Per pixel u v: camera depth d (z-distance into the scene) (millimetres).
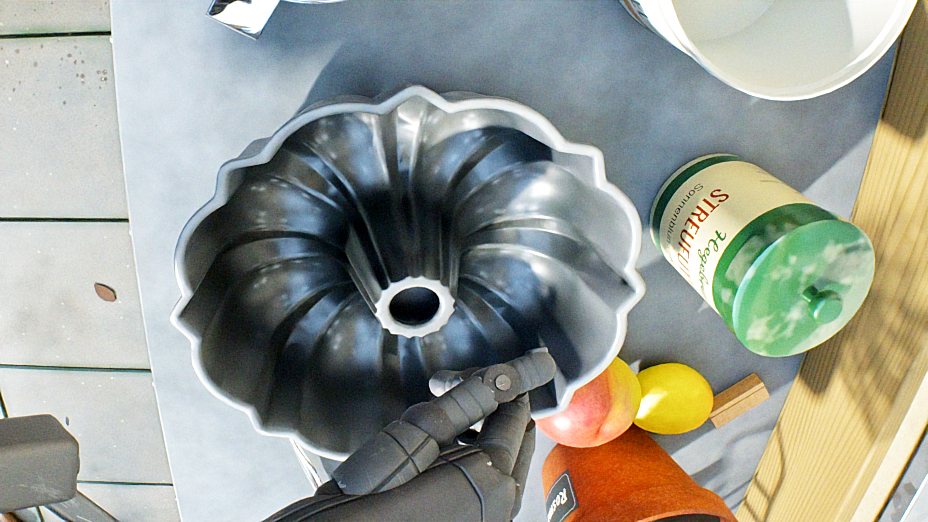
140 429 1581
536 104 452
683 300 527
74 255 1389
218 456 541
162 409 517
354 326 498
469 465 208
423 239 408
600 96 454
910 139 454
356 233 430
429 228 420
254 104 433
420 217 425
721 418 565
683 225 444
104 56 1242
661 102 460
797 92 356
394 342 504
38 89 1250
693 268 429
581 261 451
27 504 138
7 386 1501
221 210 424
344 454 429
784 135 480
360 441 440
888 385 466
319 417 446
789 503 569
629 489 475
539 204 465
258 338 457
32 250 1375
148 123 430
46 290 1413
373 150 443
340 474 205
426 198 444
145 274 471
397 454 206
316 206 454
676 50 447
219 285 429
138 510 1690
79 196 1341
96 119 1286
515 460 225
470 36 430
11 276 1393
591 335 435
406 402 479
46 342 1463
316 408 451
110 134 1300
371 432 446
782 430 592
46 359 1480
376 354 495
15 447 136
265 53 422
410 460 206
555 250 470
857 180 503
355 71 432
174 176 446
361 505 193
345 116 429
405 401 481
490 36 432
